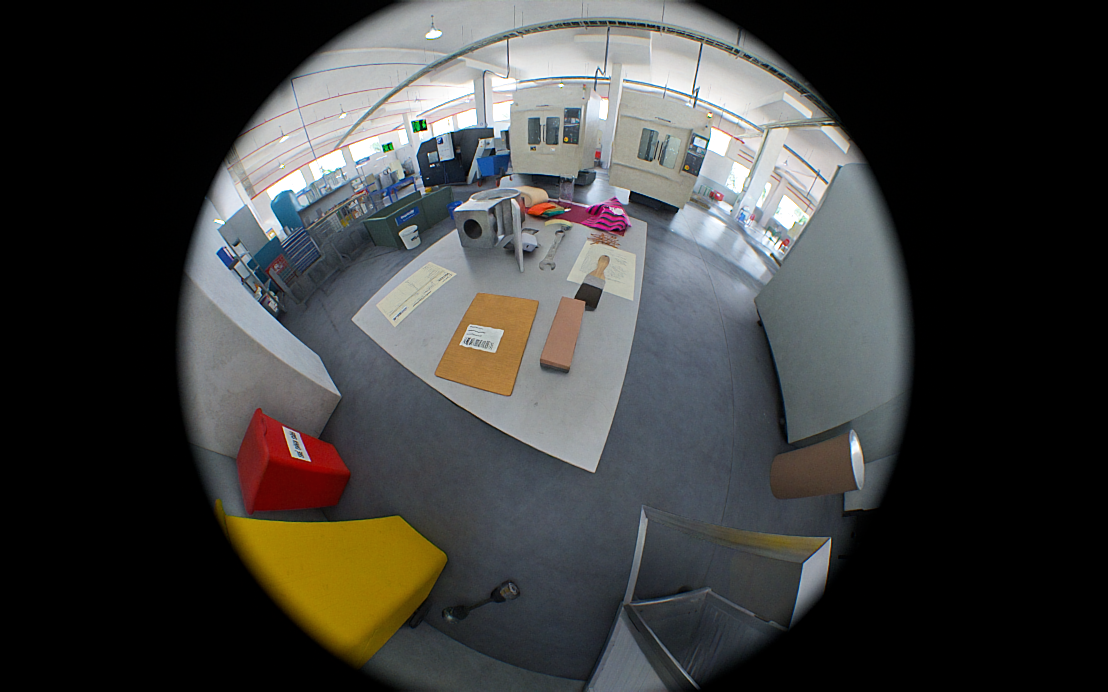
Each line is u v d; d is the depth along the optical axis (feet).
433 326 1.207
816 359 1.965
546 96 6.652
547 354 1.017
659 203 9.993
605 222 2.054
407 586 0.817
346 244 6.002
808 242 2.118
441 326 1.208
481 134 11.087
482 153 10.870
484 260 1.633
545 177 11.858
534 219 2.184
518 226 1.171
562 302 1.229
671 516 1.407
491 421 0.894
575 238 1.901
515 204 1.090
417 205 6.624
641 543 1.638
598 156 32.692
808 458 1.360
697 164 6.239
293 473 1.033
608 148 21.076
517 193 1.789
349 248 6.389
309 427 2.236
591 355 1.115
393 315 1.261
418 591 0.905
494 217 1.660
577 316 1.167
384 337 1.148
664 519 1.489
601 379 1.033
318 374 2.784
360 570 0.611
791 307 3.088
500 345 1.124
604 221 2.050
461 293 1.386
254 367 0.988
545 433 0.873
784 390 2.909
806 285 2.427
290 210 4.955
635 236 2.065
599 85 18.733
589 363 1.086
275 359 1.432
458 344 1.120
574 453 0.822
